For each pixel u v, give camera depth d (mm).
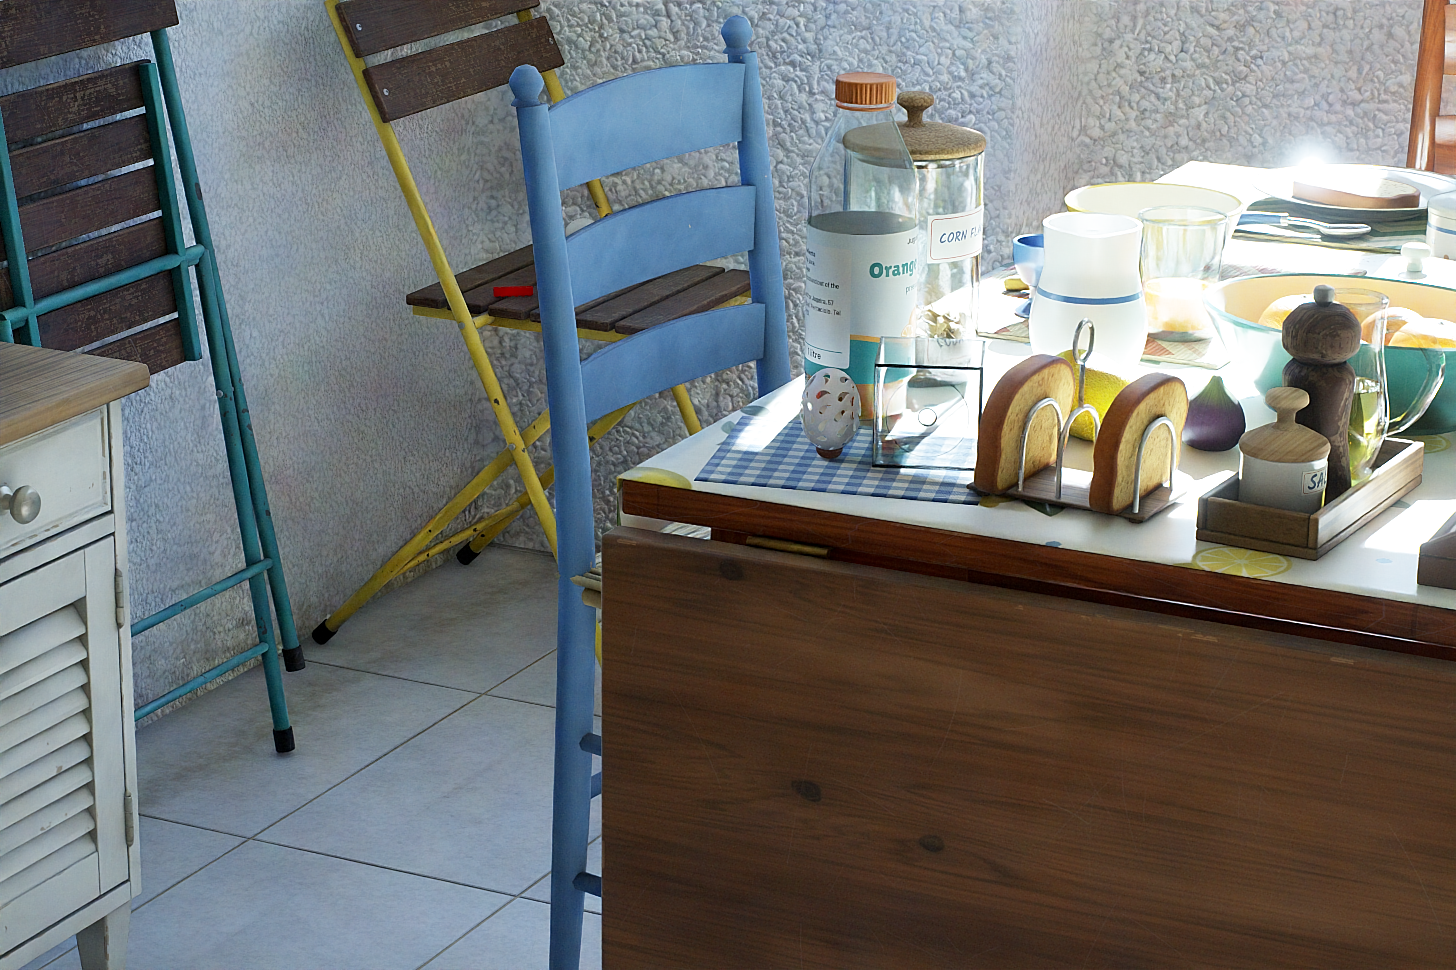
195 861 3689
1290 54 4303
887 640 2328
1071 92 4404
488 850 3724
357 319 4367
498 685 4213
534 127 3099
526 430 4119
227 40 4026
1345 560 2264
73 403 3111
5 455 3067
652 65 4440
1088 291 2606
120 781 3297
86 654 3224
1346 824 2214
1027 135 4287
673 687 2414
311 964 3447
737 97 3365
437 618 4439
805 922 2417
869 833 2374
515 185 4576
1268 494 2281
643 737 2437
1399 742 2183
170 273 3817
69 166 3659
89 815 3272
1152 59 4384
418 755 3986
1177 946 2291
